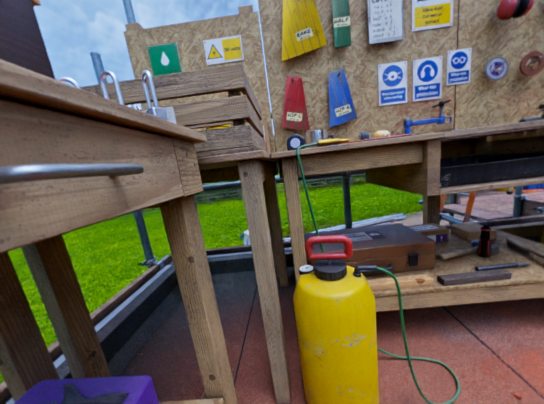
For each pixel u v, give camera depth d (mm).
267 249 596
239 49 1179
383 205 13519
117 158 252
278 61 1190
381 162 724
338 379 566
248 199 568
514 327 890
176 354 958
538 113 1216
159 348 1003
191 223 469
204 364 517
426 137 671
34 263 621
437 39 1151
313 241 599
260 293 625
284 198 20879
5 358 527
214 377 525
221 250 1645
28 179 133
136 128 299
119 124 268
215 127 1132
